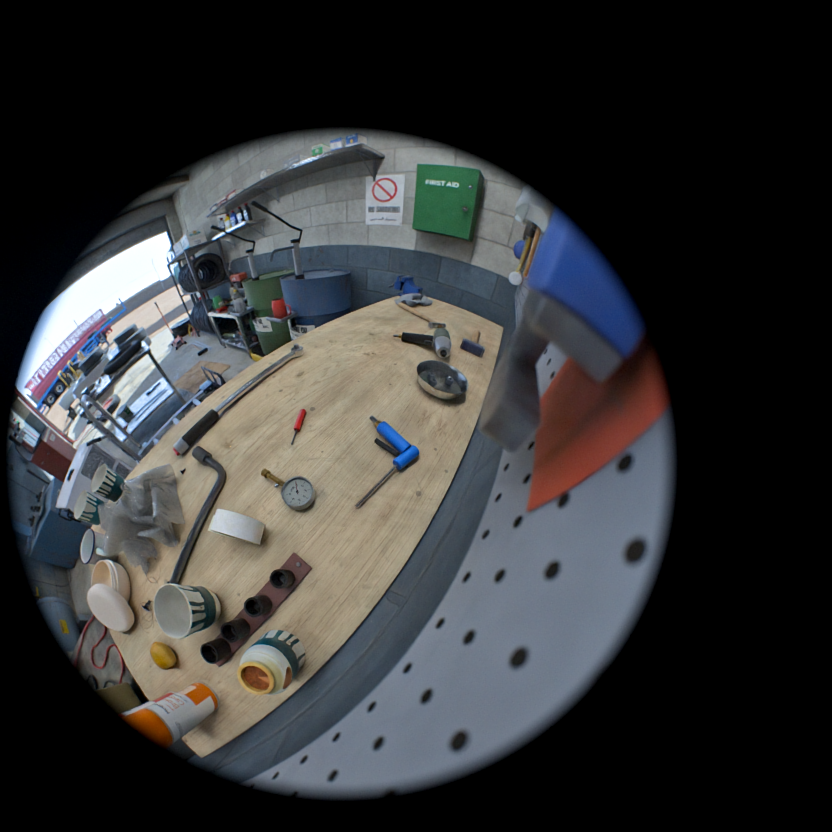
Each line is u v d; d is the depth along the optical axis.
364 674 0.118
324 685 0.153
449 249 0.742
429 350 0.606
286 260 1.448
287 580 0.246
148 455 0.422
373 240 0.948
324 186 0.649
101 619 0.156
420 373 0.513
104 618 0.161
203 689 0.160
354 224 0.887
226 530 0.247
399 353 0.589
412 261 0.952
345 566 0.296
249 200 0.875
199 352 2.447
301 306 1.220
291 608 0.263
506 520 0.074
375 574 0.288
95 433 1.856
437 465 0.380
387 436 0.393
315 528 0.329
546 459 0.062
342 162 0.411
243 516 0.264
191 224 1.286
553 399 0.071
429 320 0.726
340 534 0.323
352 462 0.390
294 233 1.137
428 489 0.356
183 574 0.279
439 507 0.348
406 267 1.015
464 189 0.315
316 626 0.249
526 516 0.060
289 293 1.155
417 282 1.068
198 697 0.138
